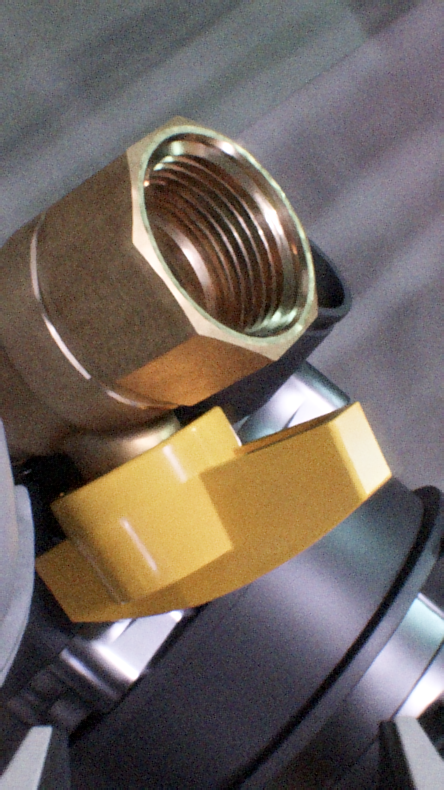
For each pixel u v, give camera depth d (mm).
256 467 173
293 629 213
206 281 186
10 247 176
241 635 212
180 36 325
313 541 172
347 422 168
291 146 329
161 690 214
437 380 330
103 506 177
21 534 116
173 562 177
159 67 320
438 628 223
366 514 225
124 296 160
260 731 213
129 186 159
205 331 159
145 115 315
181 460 177
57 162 303
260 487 173
